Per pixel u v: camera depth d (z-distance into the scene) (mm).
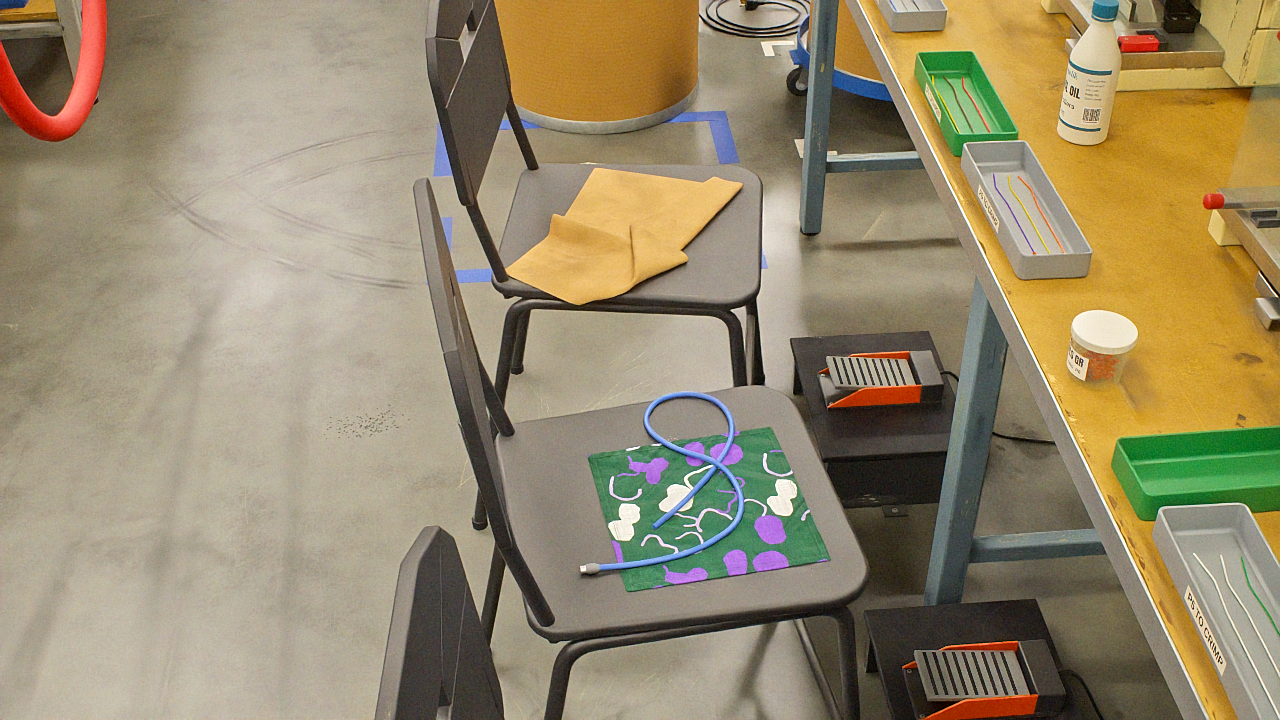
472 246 3152
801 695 2159
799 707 2141
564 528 1770
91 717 2130
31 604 2312
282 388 2758
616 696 2161
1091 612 2286
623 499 1809
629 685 2177
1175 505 1339
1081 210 1797
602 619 1650
